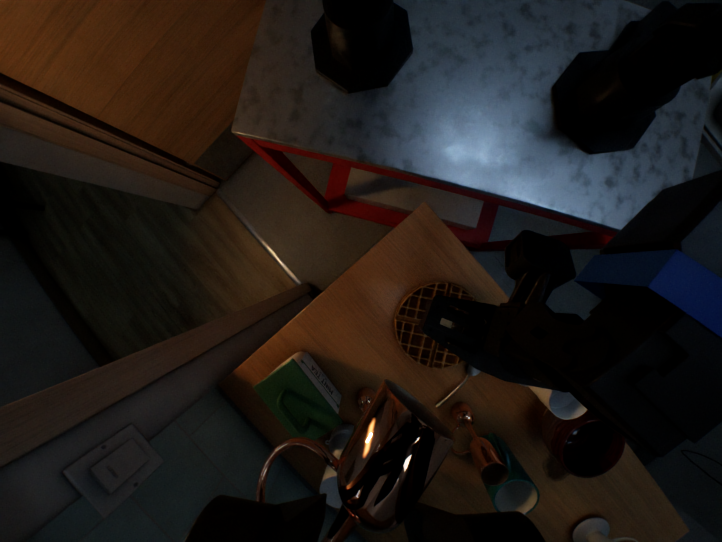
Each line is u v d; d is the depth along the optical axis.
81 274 1.512
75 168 0.744
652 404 0.072
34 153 0.624
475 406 0.399
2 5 0.379
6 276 1.311
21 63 0.465
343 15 0.318
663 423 0.071
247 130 0.425
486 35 0.374
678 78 0.255
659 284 0.070
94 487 0.226
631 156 0.363
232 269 1.394
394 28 0.380
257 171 1.340
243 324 0.643
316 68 0.397
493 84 0.379
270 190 1.340
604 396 0.077
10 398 1.003
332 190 1.156
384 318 0.405
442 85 0.387
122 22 0.547
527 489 0.326
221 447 0.372
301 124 0.415
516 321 0.148
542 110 0.374
